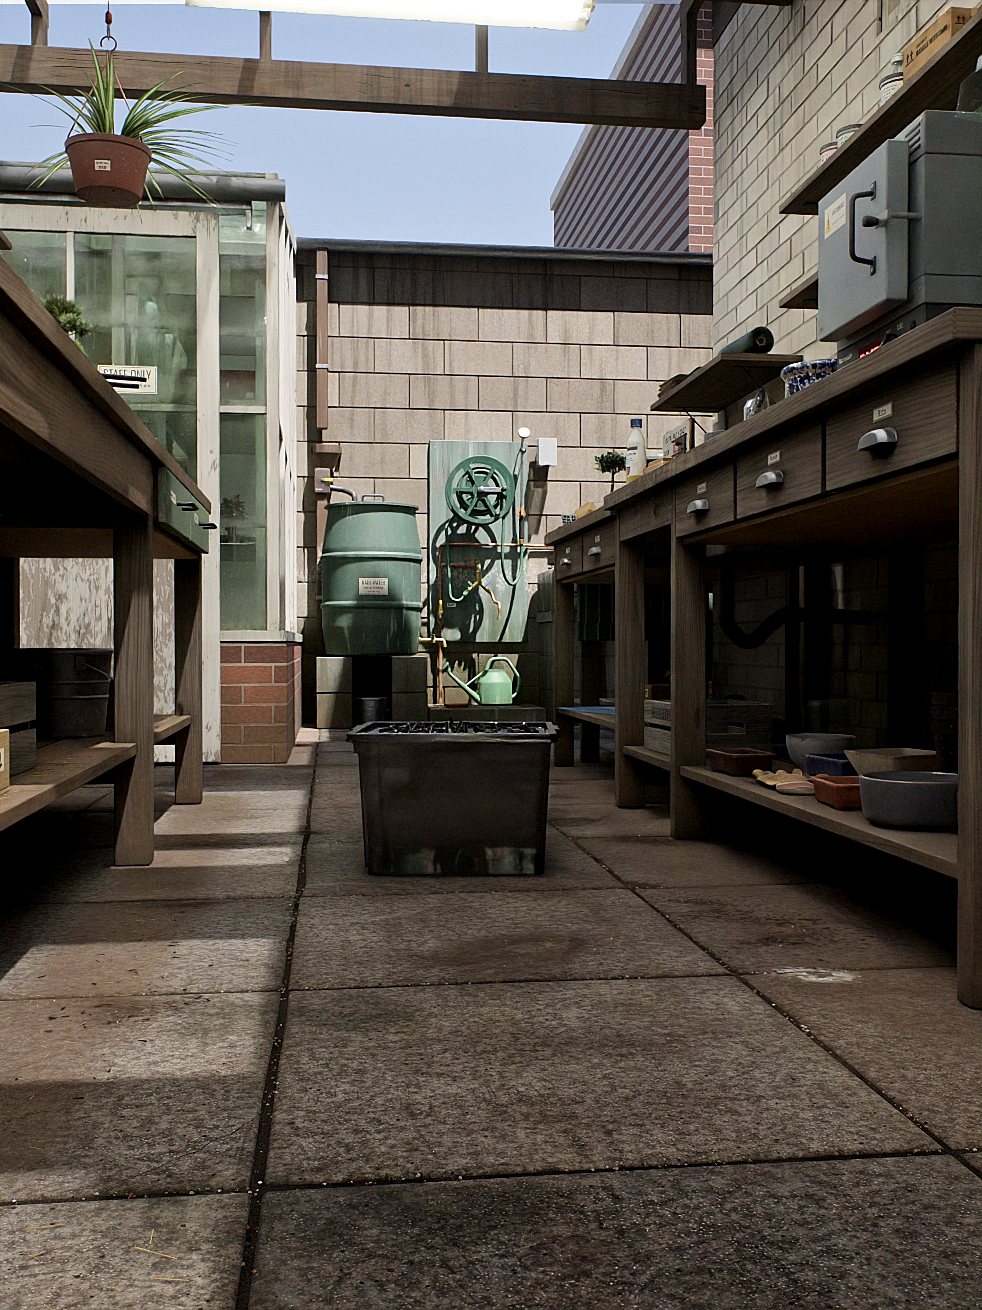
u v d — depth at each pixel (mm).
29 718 2008
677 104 4838
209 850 2768
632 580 3482
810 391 1997
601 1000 1605
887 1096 1273
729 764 2689
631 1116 1211
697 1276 905
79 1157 1114
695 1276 905
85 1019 1525
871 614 3394
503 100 4751
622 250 7321
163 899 2242
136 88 4576
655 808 3476
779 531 2570
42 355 1602
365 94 4684
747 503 2398
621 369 7449
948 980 1700
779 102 4080
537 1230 976
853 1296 877
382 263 7258
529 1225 984
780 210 3489
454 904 2195
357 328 7245
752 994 1631
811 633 3551
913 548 2982
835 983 1686
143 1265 922
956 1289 886
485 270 7337
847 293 2106
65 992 1643
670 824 2950
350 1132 1172
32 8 4488
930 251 1938
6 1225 985
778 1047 1416
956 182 1942
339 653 6750
